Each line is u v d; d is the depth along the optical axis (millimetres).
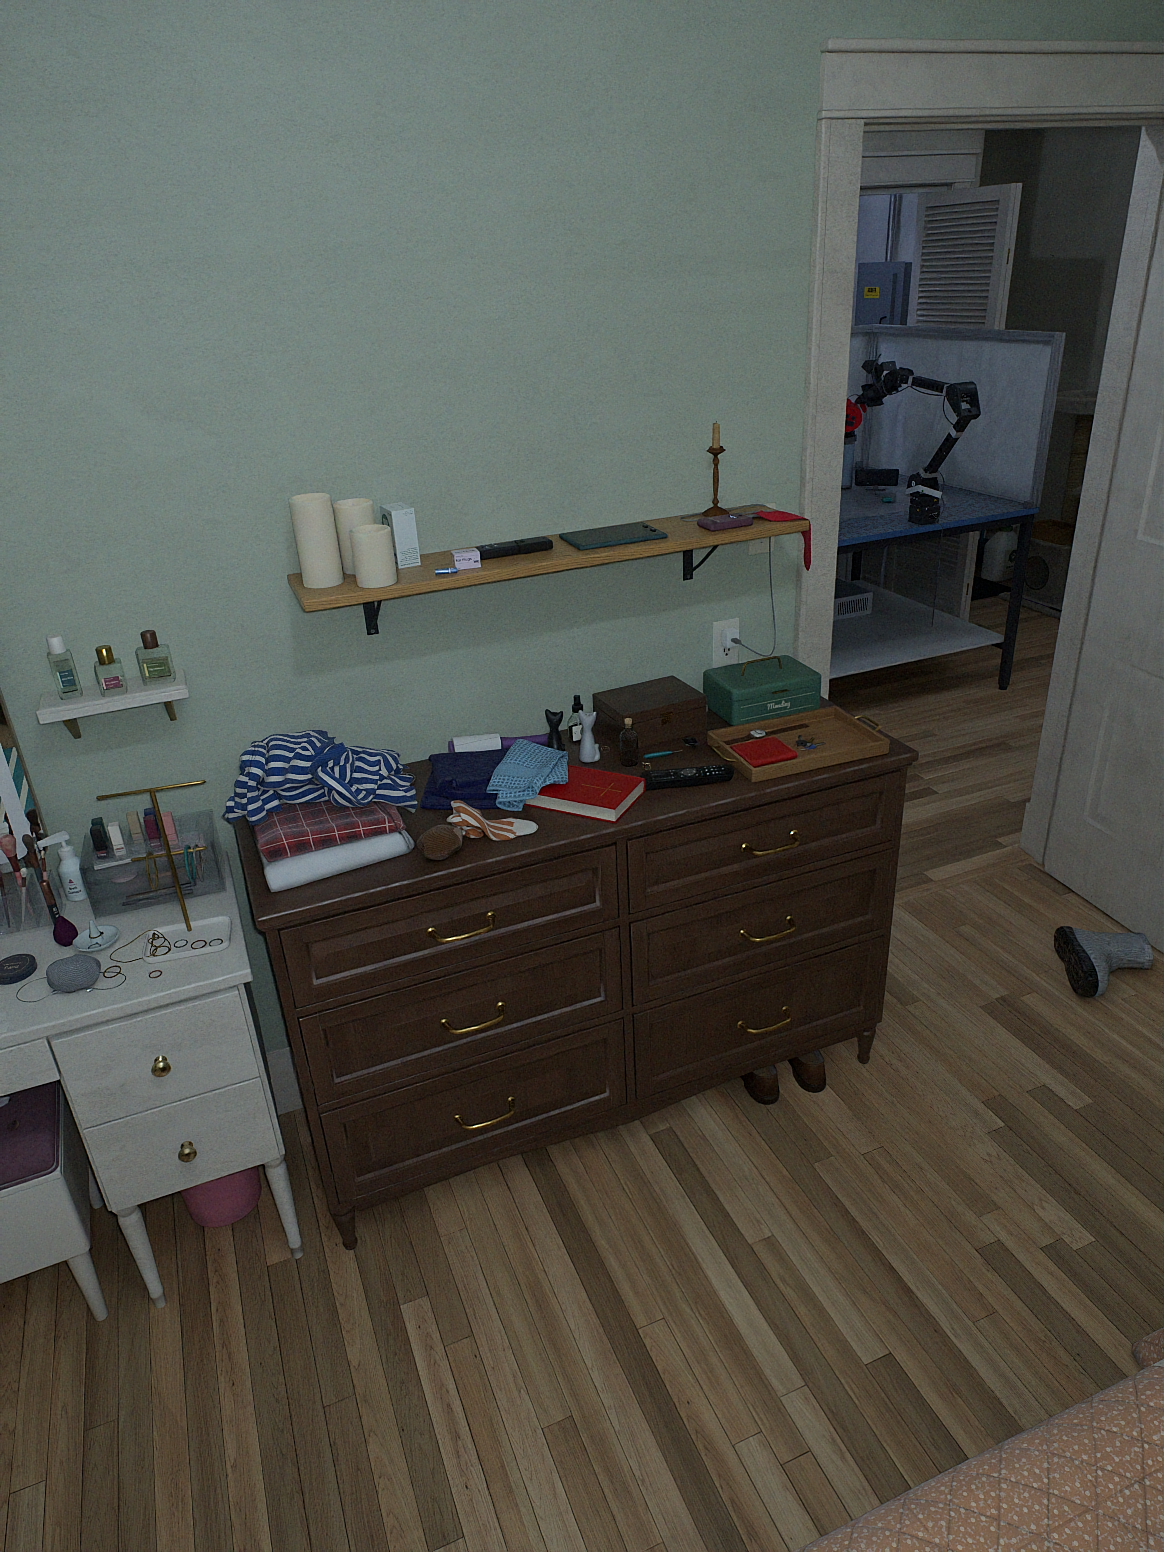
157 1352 1953
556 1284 2034
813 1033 2393
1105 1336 1878
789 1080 2497
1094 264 5240
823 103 2008
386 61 1724
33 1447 1806
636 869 1997
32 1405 1874
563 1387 1848
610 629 2315
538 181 1886
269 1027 2396
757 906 2170
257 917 1717
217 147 1683
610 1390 1838
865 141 4413
